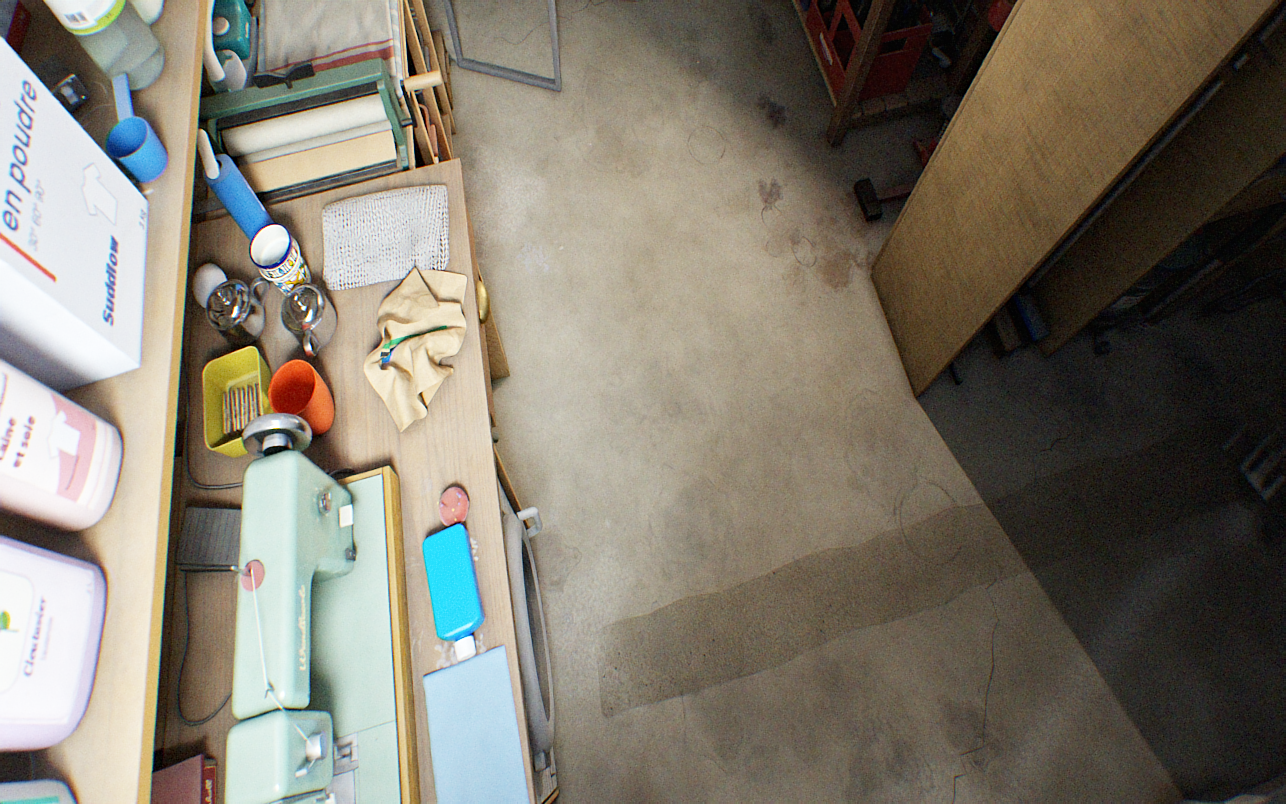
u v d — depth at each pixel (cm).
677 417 213.8
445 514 107.3
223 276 123.6
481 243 238.1
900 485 205.4
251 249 116.4
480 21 279.2
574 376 219.0
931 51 241.1
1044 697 183.1
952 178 178.4
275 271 116.6
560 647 188.2
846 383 218.1
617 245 237.7
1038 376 218.9
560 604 192.6
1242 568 195.9
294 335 115.8
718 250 236.9
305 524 84.8
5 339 58.6
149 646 58.0
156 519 61.9
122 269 67.8
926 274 198.1
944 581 194.6
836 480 206.0
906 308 212.5
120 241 68.4
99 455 60.4
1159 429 212.0
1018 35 147.0
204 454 114.6
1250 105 146.1
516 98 263.2
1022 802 173.7
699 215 242.5
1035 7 141.0
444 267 128.3
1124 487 204.9
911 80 250.1
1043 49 140.7
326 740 77.7
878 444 210.3
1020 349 222.6
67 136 63.2
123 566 60.3
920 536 199.5
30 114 58.7
